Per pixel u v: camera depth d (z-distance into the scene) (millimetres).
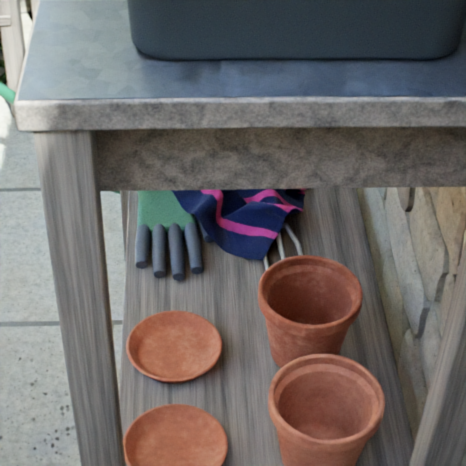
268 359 1276
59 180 705
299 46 689
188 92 665
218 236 1438
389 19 676
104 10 751
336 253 1435
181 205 1472
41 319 1620
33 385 1512
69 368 842
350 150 757
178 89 667
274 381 1097
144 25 677
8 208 1836
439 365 905
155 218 1454
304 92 668
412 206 1292
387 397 1231
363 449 1169
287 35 682
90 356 832
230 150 751
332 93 668
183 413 1188
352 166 767
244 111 667
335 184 779
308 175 771
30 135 2015
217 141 745
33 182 1896
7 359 1551
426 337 1178
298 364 1124
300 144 750
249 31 678
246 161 759
